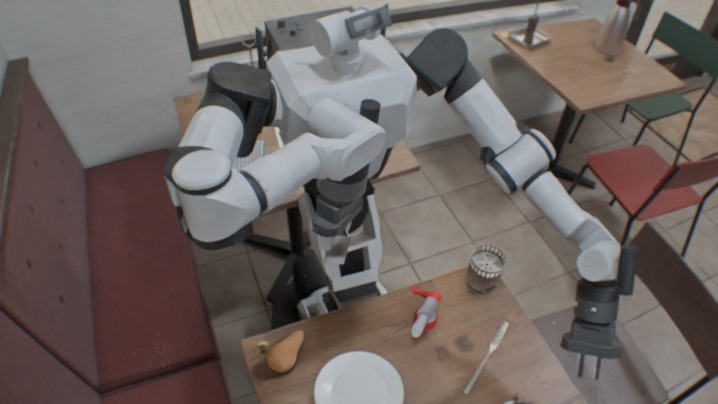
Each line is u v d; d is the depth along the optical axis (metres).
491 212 2.550
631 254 0.929
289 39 0.983
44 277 1.279
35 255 1.268
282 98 0.908
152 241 1.769
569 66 2.160
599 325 0.967
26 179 1.367
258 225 2.436
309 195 1.233
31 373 1.030
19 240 1.200
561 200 1.003
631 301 2.190
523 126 1.038
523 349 1.210
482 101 1.019
